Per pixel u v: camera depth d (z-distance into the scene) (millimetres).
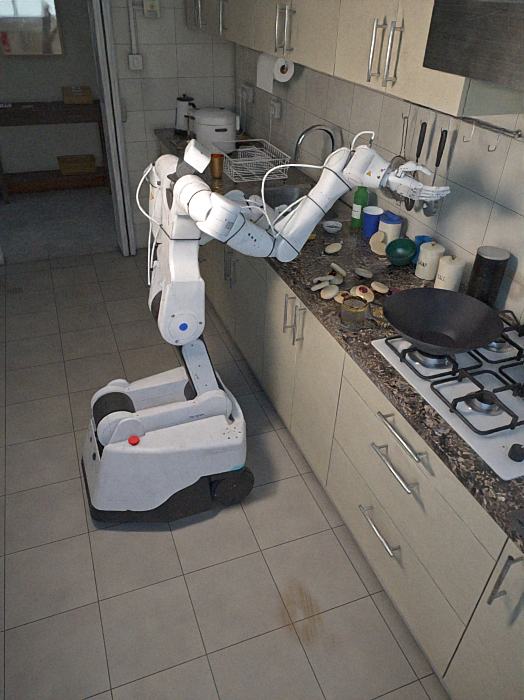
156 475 1986
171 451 1959
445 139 1869
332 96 2629
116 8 3358
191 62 3674
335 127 2656
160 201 1866
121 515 2060
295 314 1979
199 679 1675
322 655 1746
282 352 2303
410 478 1519
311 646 1769
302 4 2069
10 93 4766
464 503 1308
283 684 1671
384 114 2264
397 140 2213
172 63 3636
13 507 2185
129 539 2080
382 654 1755
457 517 1344
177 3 3459
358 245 2257
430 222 2111
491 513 1160
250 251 1609
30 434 2530
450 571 1416
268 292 2331
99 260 4066
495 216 1794
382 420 1519
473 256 1924
